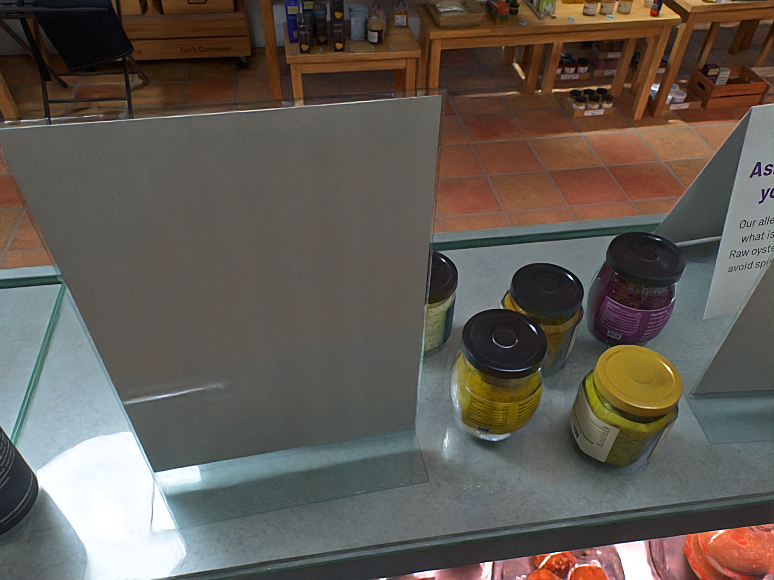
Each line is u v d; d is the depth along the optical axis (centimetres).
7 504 44.8
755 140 55.4
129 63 390.1
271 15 315.9
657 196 295.8
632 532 51.4
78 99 328.7
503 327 49.2
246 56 389.3
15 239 265.8
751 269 62.2
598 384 47.5
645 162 317.6
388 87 373.8
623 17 309.2
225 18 363.2
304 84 374.8
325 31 297.2
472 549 49.1
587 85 378.6
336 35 290.7
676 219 67.9
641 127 342.7
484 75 387.1
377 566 48.6
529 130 339.3
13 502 45.2
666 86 337.6
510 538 48.7
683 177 307.7
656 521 50.6
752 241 60.5
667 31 315.1
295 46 299.5
